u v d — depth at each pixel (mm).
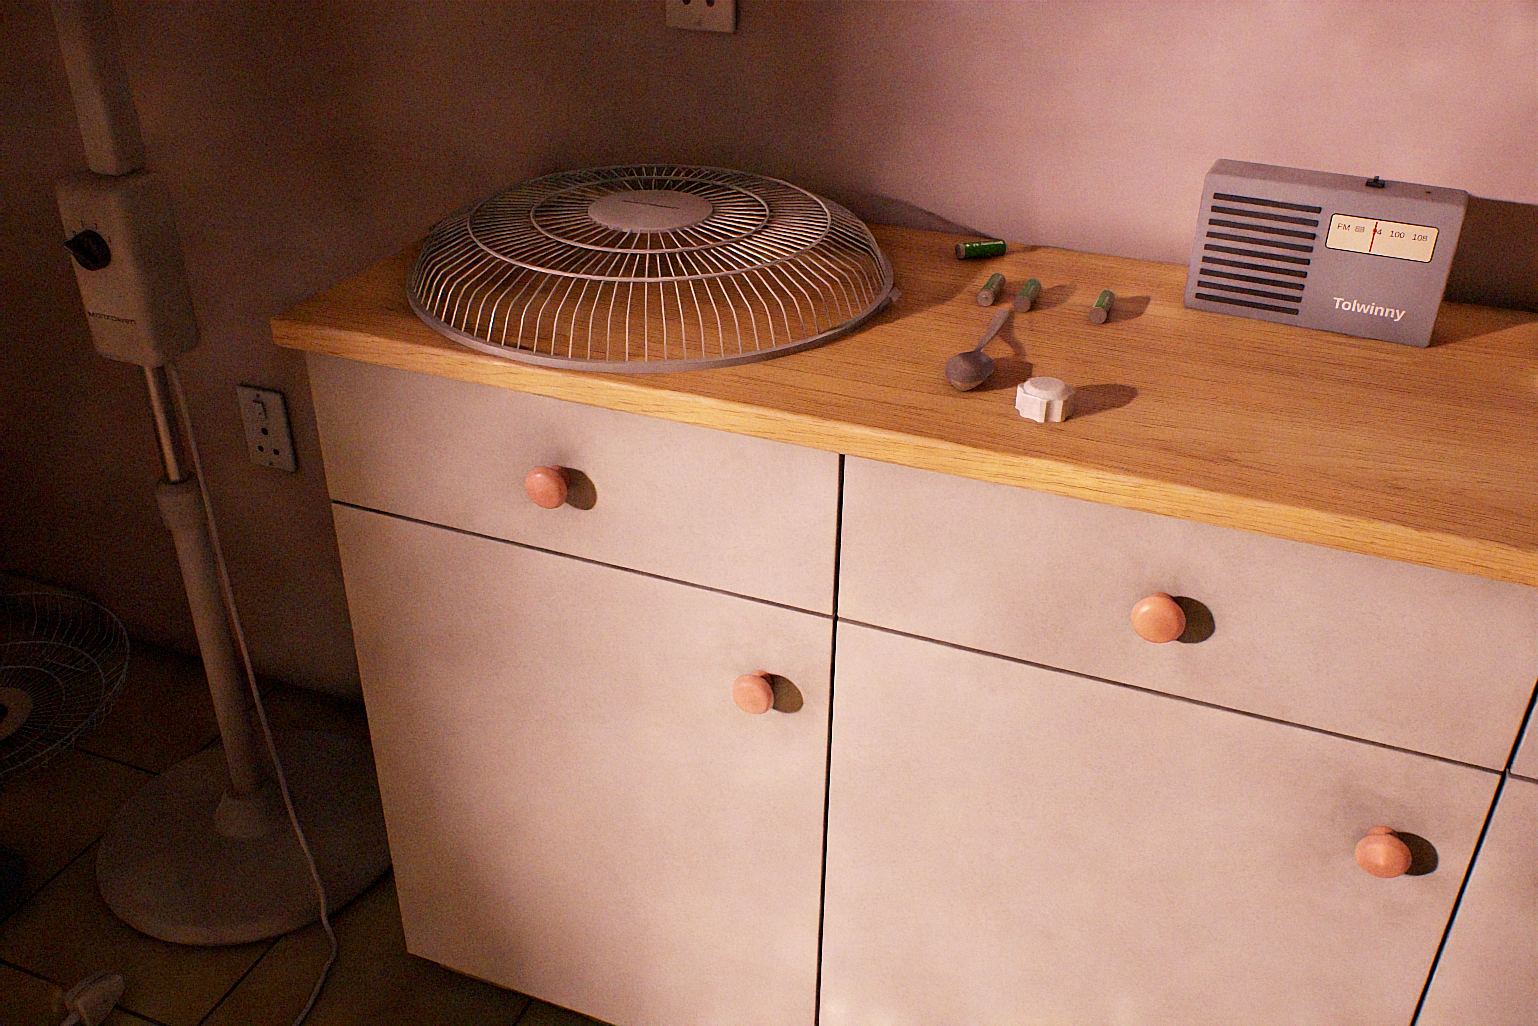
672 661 1179
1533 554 844
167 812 1798
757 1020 1364
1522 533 863
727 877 1282
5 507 2150
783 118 1371
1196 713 1008
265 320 1759
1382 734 959
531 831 1357
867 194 1375
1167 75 1218
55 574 2184
